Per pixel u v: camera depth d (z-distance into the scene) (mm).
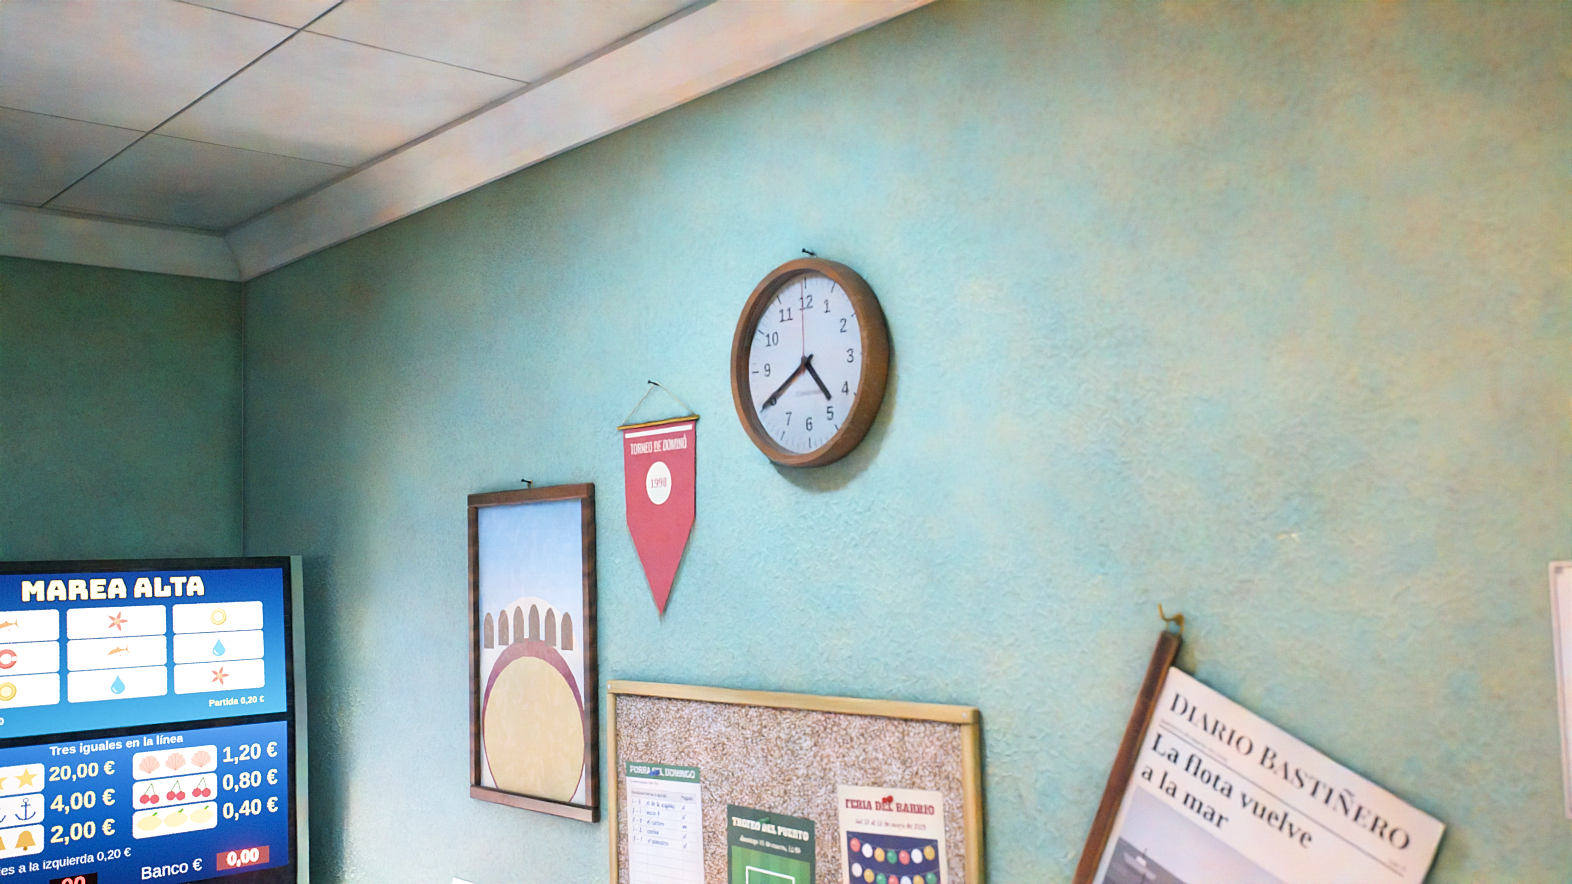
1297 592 1326
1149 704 1421
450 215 2527
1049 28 1560
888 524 1715
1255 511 1360
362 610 2729
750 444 1907
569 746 2190
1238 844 1351
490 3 1896
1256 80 1374
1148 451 1450
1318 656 1309
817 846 1772
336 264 2862
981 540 1607
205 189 2776
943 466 1653
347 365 2811
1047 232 1553
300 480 2955
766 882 1838
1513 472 1189
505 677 2333
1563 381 1163
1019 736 1559
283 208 2886
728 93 1965
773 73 1897
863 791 1715
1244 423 1372
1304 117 1337
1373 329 1281
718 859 1912
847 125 1789
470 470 2448
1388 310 1272
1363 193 1292
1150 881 1420
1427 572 1239
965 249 1639
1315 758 1297
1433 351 1241
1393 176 1272
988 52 1623
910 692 1680
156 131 2409
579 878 2168
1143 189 1464
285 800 2723
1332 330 1309
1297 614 1326
